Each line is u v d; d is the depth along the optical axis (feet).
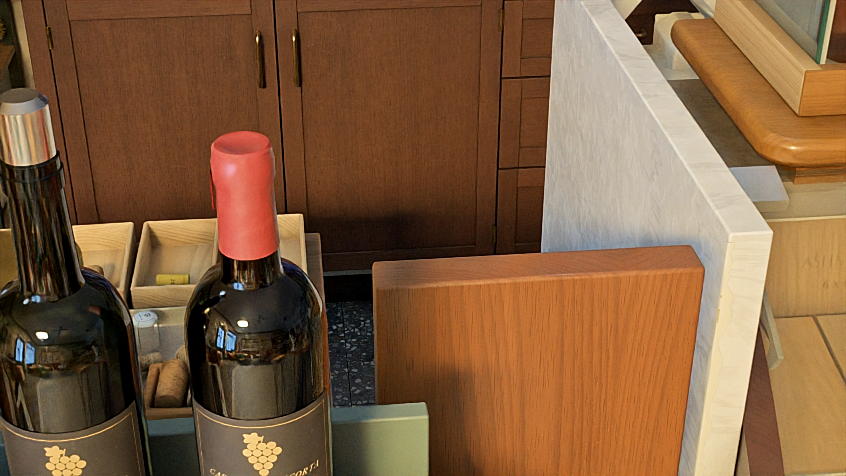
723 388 3.849
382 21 9.213
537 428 3.427
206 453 2.186
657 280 3.223
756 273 3.646
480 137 9.752
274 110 9.456
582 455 3.492
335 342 10.073
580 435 3.455
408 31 9.274
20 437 2.093
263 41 9.173
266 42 9.180
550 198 6.113
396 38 9.291
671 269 3.218
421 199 9.995
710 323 3.783
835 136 4.462
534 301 3.215
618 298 3.238
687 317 3.292
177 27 9.072
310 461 2.194
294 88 9.384
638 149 4.481
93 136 9.429
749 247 3.598
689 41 5.289
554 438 3.451
